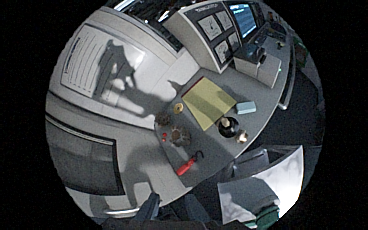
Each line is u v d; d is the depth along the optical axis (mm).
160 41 295
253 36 273
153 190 246
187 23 163
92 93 241
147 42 270
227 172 364
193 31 200
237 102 324
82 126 171
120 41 181
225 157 289
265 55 181
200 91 462
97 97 276
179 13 115
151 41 276
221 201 205
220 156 303
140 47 272
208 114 391
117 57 232
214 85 415
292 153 92
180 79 537
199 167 339
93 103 279
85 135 172
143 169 313
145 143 472
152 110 583
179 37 293
